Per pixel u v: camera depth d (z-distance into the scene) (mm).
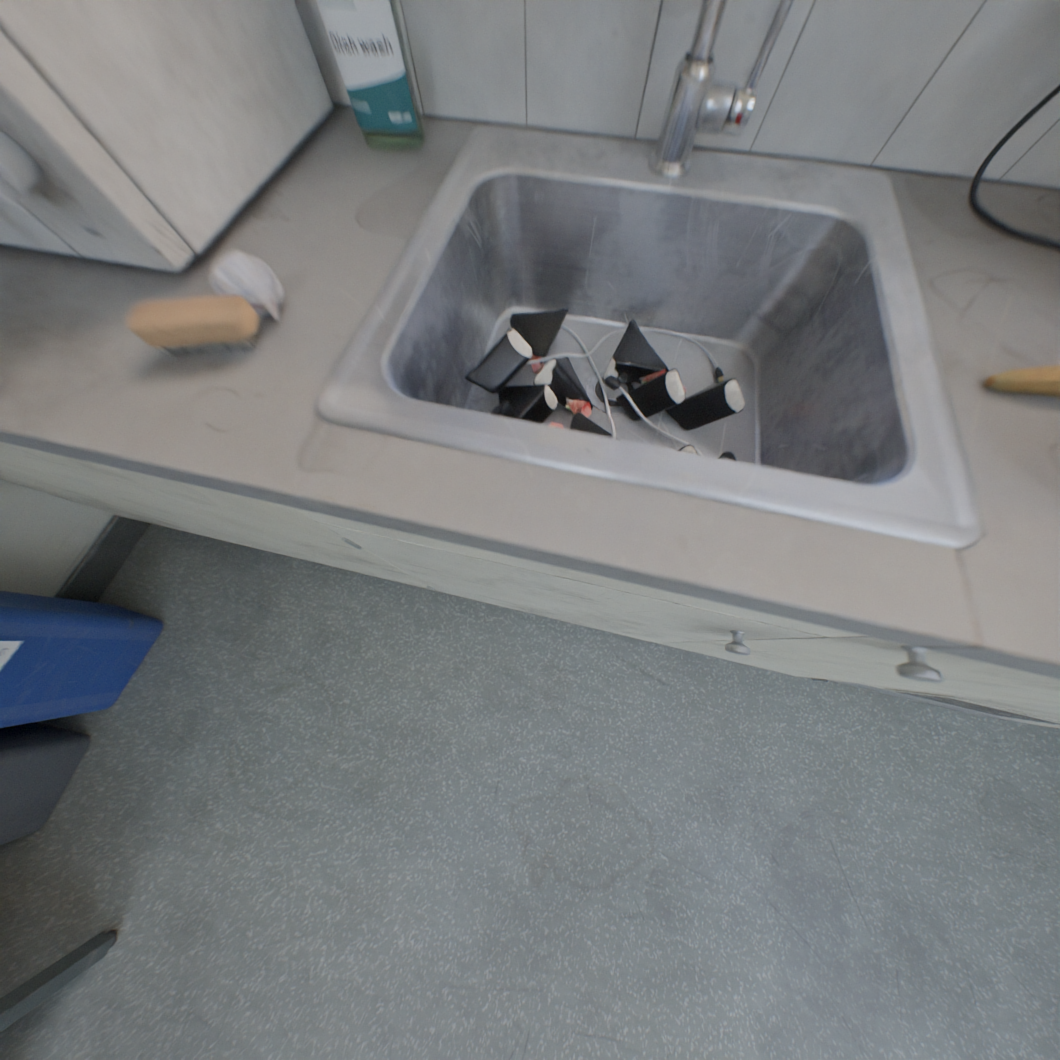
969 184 403
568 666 1047
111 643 960
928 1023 773
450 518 248
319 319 322
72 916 840
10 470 681
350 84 379
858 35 338
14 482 888
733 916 839
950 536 238
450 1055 756
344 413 277
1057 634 218
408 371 342
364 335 309
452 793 930
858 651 432
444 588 899
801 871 870
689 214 412
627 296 513
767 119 400
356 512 258
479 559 439
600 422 484
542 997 789
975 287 337
